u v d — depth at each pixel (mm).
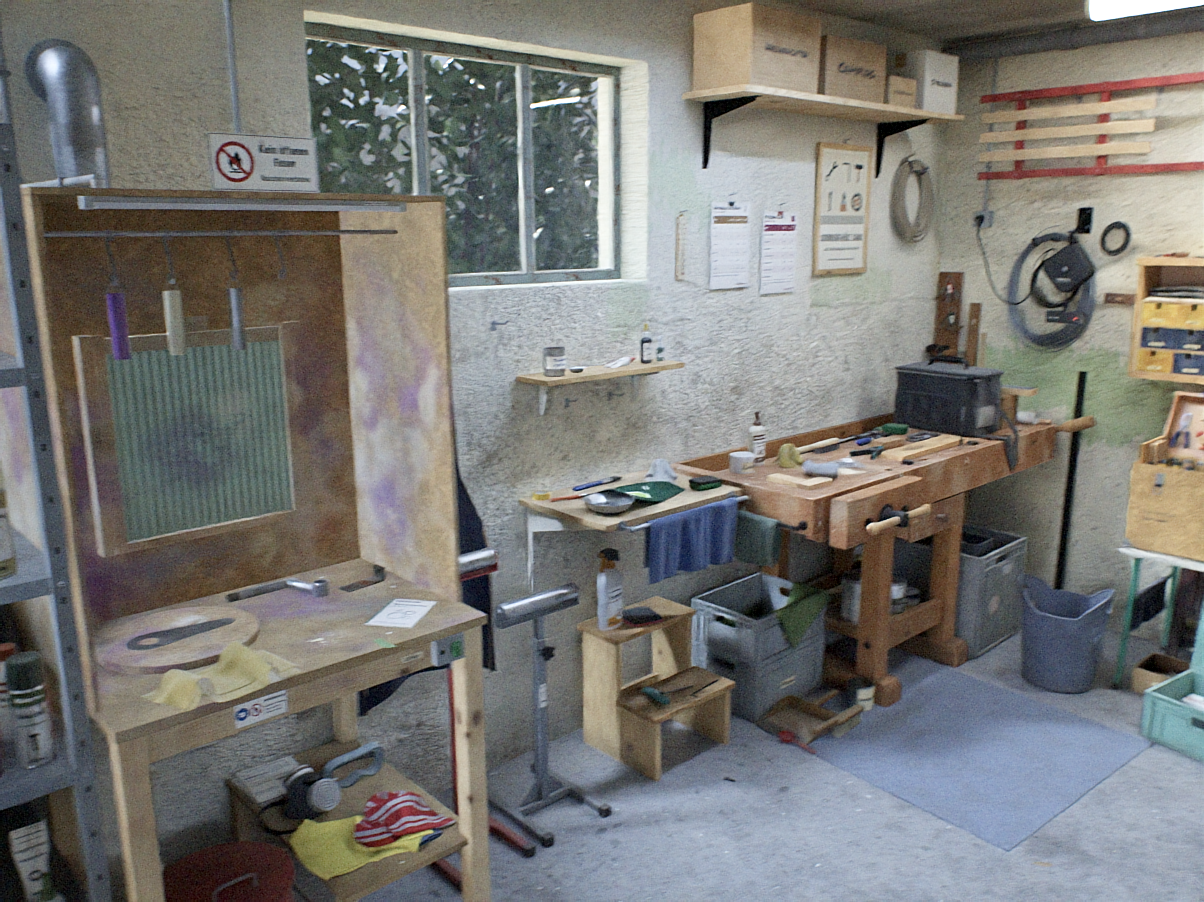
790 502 3072
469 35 2684
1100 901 2496
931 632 3891
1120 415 4036
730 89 3094
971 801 2928
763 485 3171
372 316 2294
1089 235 4022
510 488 3012
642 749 3074
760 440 3408
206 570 2249
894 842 2741
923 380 3987
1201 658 3393
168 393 2112
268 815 2337
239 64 2277
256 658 1850
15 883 1904
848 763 3141
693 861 2664
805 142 3723
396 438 2296
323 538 2437
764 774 3088
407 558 2341
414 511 2285
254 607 2190
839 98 3378
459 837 2247
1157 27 3632
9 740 1750
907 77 3805
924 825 2818
